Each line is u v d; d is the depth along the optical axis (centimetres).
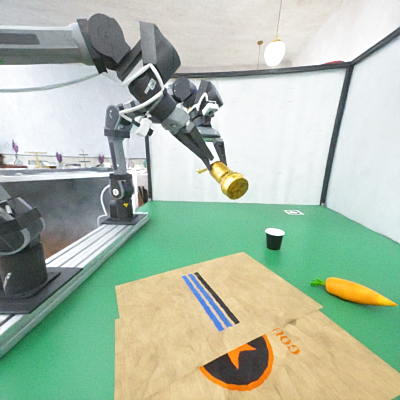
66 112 534.7
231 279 55.5
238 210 119.3
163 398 30.5
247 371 33.7
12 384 33.6
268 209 121.7
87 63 40.5
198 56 434.8
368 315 45.9
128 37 374.1
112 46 38.5
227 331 40.1
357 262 66.1
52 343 39.1
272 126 124.0
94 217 175.7
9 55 36.8
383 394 32.5
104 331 40.8
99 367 34.7
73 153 559.1
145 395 30.8
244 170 131.8
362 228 94.0
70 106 530.3
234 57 440.1
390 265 65.3
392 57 89.9
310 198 132.5
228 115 124.7
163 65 42.0
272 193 133.5
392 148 84.6
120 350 37.0
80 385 32.6
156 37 41.1
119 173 83.4
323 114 120.4
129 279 55.8
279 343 38.3
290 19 328.1
